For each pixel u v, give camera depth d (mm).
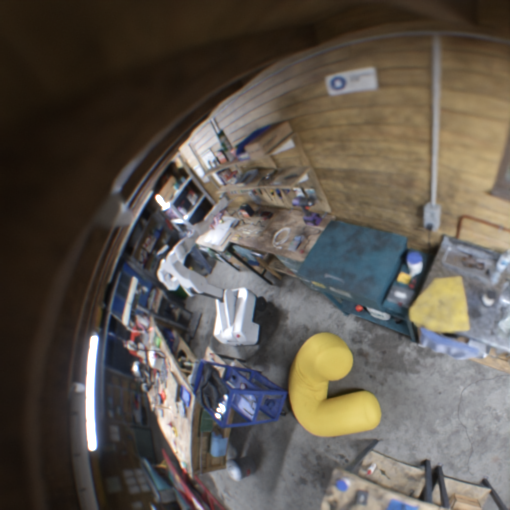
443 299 1175
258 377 1786
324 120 642
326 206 1289
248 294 1837
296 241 1303
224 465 1390
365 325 2086
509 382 1899
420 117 582
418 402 1871
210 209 1867
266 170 998
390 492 915
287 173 948
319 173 1016
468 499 1333
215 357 1421
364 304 1394
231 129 565
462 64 306
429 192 968
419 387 1909
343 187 1100
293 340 2055
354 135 724
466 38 165
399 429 1802
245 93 293
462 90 431
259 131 645
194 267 2485
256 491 1538
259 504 1481
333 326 2090
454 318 1135
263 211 1475
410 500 894
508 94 379
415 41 213
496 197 813
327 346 1606
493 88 376
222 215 1564
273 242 1349
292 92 435
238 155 629
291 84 377
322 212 1410
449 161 755
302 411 1539
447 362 1969
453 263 1240
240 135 656
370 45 226
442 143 678
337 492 900
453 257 1253
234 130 587
